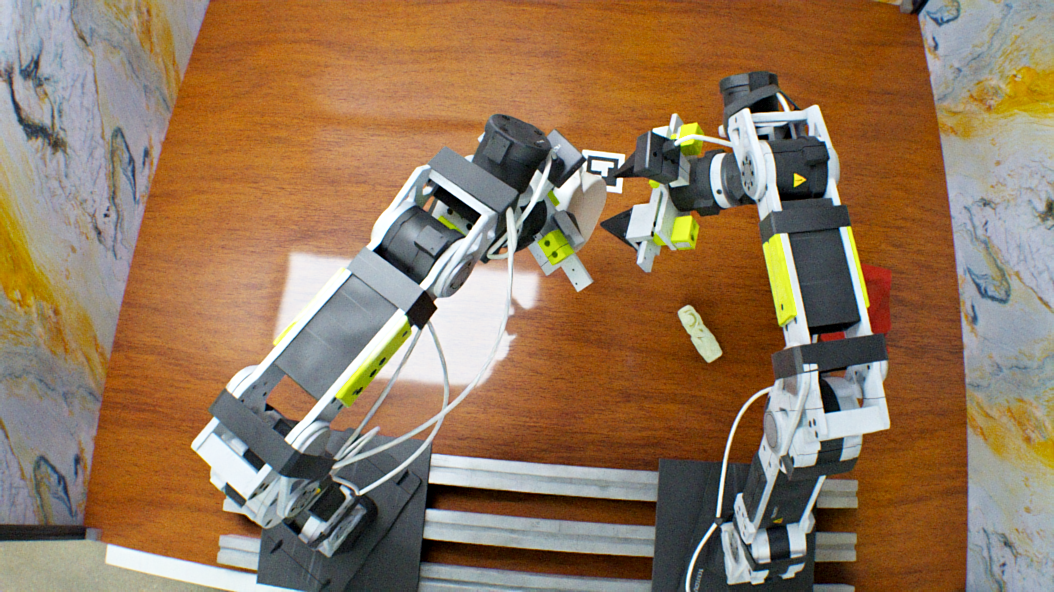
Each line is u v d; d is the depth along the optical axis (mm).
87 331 984
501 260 1094
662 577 913
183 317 1068
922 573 948
